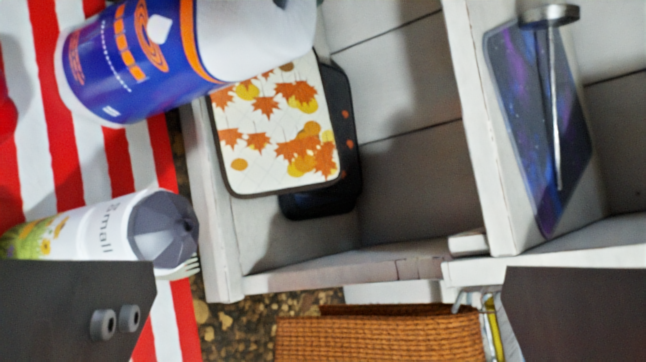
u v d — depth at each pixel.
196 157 0.673
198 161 0.671
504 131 0.423
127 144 0.625
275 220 0.707
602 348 0.094
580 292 0.102
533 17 0.469
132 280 0.130
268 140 0.669
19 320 0.084
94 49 0.533
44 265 0.091
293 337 0.461
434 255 0.501
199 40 0.463
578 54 0.667
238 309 0.706
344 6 0.861
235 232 0.651
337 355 0.437
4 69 0.540
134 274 0.131
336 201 0.782
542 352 0.119
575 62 0.653
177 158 0.676
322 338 0.446
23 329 0.085
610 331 0.092
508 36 0.467
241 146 0.648
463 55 0.415
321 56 0.860
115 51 0.516
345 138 0.803
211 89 0.526
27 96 0.551
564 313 0.108
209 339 0.663
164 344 0.614
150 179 0.640
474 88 0.410
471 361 0.396
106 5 0.641
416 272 0.510
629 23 0.637
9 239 0.490
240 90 0.662
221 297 0.632
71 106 0.578
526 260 0.395
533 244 0.423
